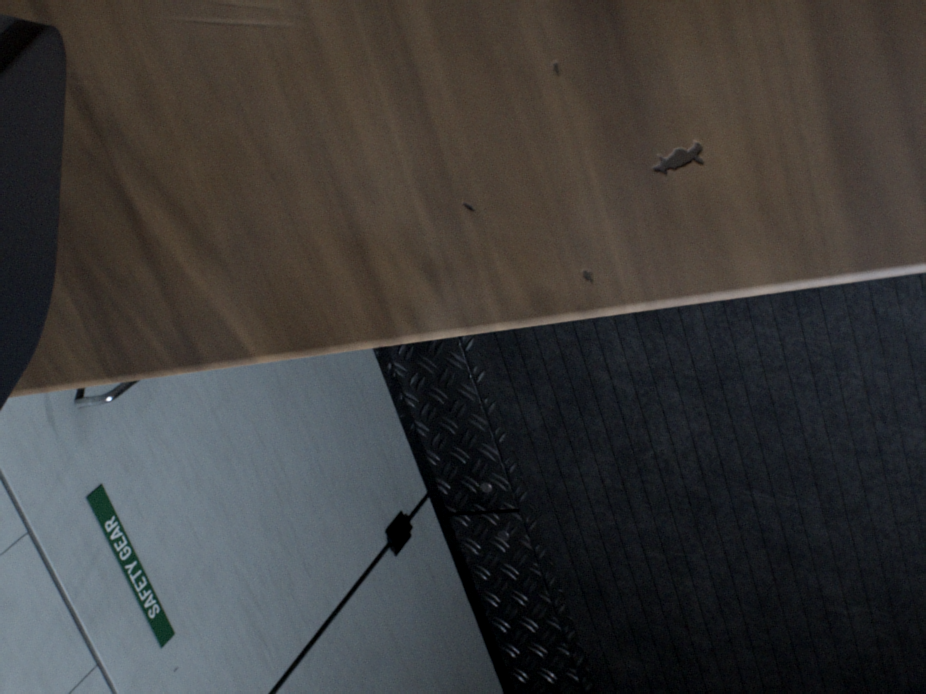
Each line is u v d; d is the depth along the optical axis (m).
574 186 0.292
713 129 0.272
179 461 1.088
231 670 1.117
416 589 1.394
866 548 1.331
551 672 1.610
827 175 0.267
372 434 1.350
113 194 0.350
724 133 0.272
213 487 1.122
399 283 0.325
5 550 0.923
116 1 0.319
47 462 0.962
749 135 0.270
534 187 0.296
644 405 1.359
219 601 1.113
